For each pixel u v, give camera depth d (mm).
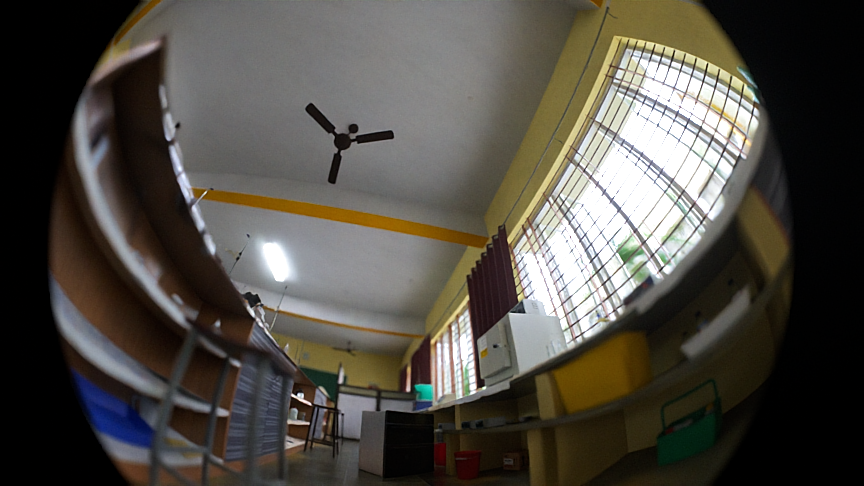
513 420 1633
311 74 2095
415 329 6229
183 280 744
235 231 4010
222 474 389
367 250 4413
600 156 1985
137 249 411
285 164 3015
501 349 1485
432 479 1223
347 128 2695
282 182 3150
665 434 352
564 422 629
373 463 1365
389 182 3332
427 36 1846
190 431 447
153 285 315
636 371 495
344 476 1096
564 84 1825
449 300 4773
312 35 1709
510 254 2814
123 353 238
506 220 2823
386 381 8361
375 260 4626
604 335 675
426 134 2787
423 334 6182
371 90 2337
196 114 2057
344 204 3136
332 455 1837
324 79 2171
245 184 2917
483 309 2950
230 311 945
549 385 917
